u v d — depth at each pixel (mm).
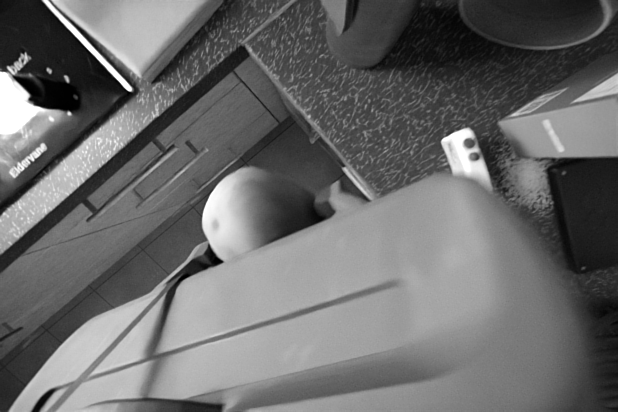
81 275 885
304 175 1233
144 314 97
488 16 294
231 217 130
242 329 74
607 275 356
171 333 88
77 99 299
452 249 58
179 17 283
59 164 314
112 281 1276
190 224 1249
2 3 283
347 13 192
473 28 300
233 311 81
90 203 434
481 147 326
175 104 313
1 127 301
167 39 287
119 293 1286
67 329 1304
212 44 301
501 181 333
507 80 316
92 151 313
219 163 912
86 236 603
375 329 56
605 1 196
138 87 305
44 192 318
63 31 289
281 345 65
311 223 140
